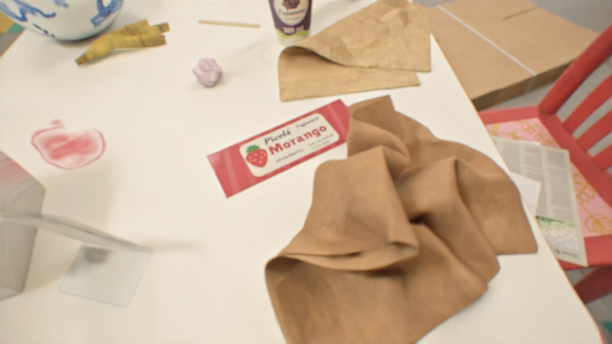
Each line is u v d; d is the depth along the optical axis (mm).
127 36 510
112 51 534
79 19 498
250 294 287
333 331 263
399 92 428
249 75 470
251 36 529
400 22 514
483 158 322
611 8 1803
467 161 329
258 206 339
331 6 568
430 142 347
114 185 369
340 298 278
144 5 622
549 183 686
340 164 270
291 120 410
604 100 696
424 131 357
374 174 239
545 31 1566
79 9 487
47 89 486
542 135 765
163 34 552
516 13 1676
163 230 331
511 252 289
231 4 597
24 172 342
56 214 351
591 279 765
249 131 405
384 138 283
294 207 336
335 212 279
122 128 423
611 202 655
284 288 267
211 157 382
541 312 262
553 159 722
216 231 326
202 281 297
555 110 797
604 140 1287
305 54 487
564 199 662
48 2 466
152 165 382
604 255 594
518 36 1556
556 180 689
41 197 359
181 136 407
